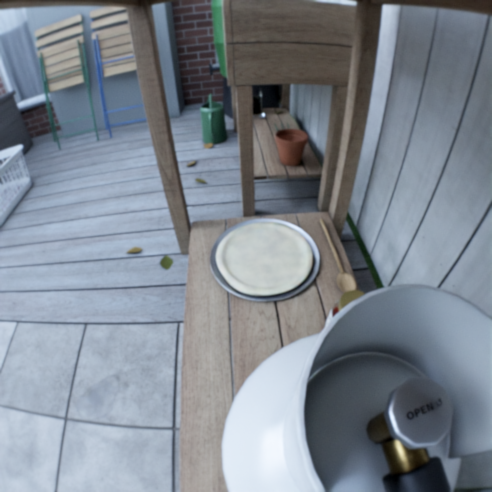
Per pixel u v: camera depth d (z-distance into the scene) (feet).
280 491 0.628
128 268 3.122
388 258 2.514
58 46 4.607
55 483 1.479
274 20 1.957
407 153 1.985
